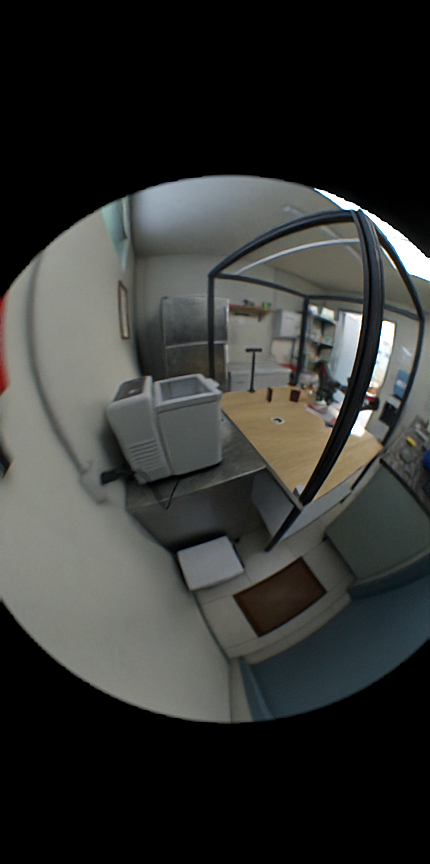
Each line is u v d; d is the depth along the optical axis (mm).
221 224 402
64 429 190
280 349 2346
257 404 1240
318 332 2111
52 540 105
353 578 796
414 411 1291
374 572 598
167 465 506
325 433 969
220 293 1476
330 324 2107
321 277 1258
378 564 582
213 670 203
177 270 1069
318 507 1132
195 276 1207
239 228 467
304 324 1181
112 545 274
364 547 715
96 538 224
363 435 981
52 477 152
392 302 820
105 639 65
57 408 169
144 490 507
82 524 198
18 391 74
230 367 1847
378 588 466
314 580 861
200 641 361
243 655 448
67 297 117
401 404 663
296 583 865
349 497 1428
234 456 647
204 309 1085
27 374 87
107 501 339
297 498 607
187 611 499
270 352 2318
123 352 795
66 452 208
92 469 260
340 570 883
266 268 1327
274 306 1796
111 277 336
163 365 1846
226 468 598
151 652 117
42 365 110
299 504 599
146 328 1439
